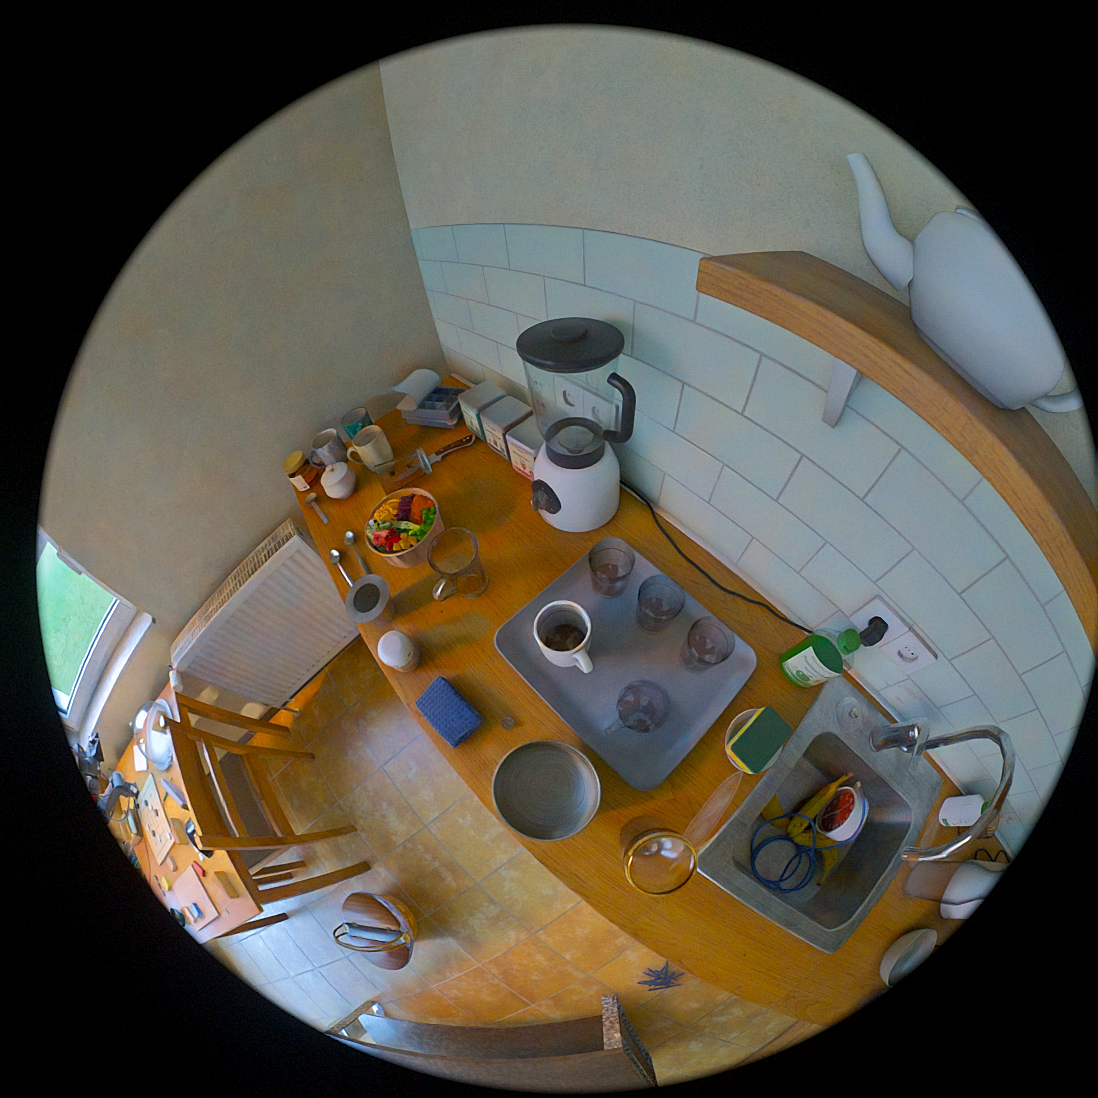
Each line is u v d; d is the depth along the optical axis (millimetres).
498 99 228
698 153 204
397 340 871
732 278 156
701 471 580
